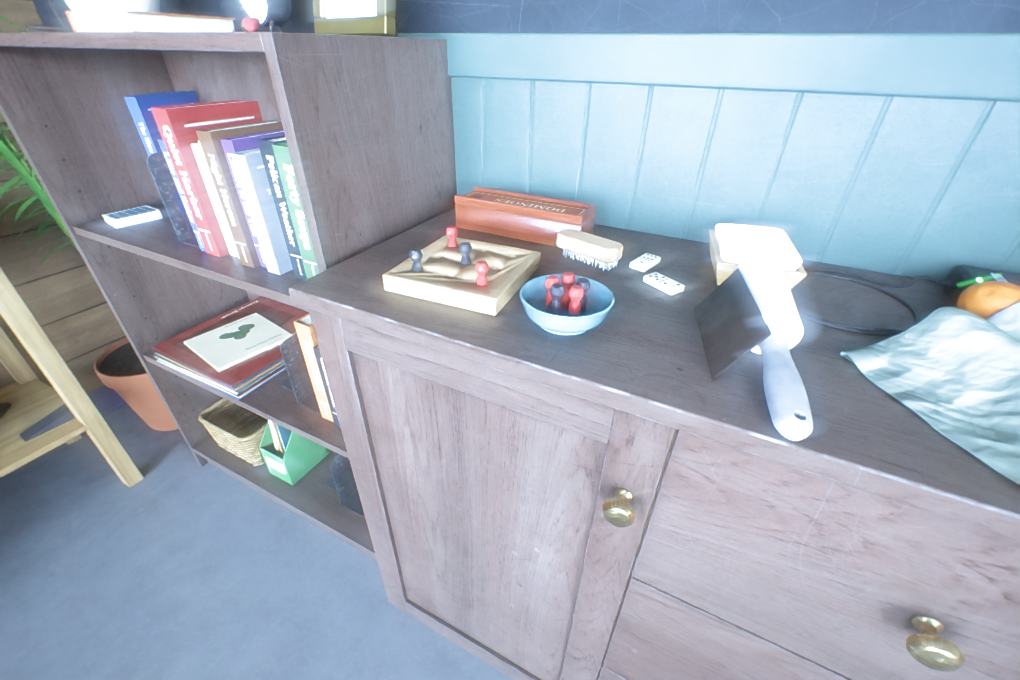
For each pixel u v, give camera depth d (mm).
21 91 837
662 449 409
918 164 532
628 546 501
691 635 528
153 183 1065
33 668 932
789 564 406
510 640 799
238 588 1074
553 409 449
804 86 538
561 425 455
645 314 496
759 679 510
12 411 1211
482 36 681
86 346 1472
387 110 637
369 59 584
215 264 796
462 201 699
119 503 1268
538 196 702
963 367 384
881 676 422
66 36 626
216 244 807
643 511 461
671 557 476
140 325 1121
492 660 867
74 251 1379
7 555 1136
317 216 577
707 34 556
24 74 835
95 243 997
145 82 1000
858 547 364
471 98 747
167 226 958
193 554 1144
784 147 583
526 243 673
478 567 715
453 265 548
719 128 606
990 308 449
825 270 598
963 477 310
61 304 1385
